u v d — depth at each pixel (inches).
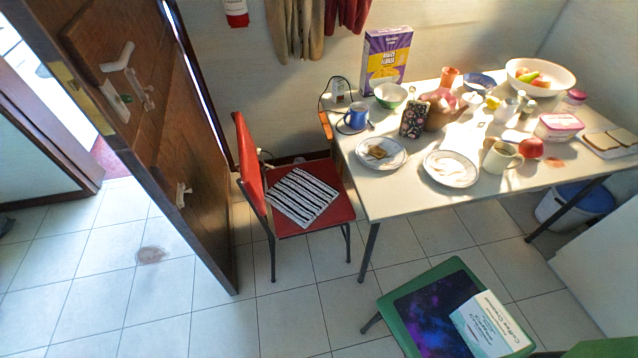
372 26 57.81
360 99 52.07
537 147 39.31
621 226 44.41
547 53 70.18
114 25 25.64
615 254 45.95
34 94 60.65
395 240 65.36
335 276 59.82
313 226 46.72
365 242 65.08
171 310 55.55
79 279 59.85
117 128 23.79
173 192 33.44
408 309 37.70
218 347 51.25
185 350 50.98
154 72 35.48
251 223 68.76
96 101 21.64
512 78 50.11
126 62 22.51
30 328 53.61
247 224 68.58
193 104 52.70
